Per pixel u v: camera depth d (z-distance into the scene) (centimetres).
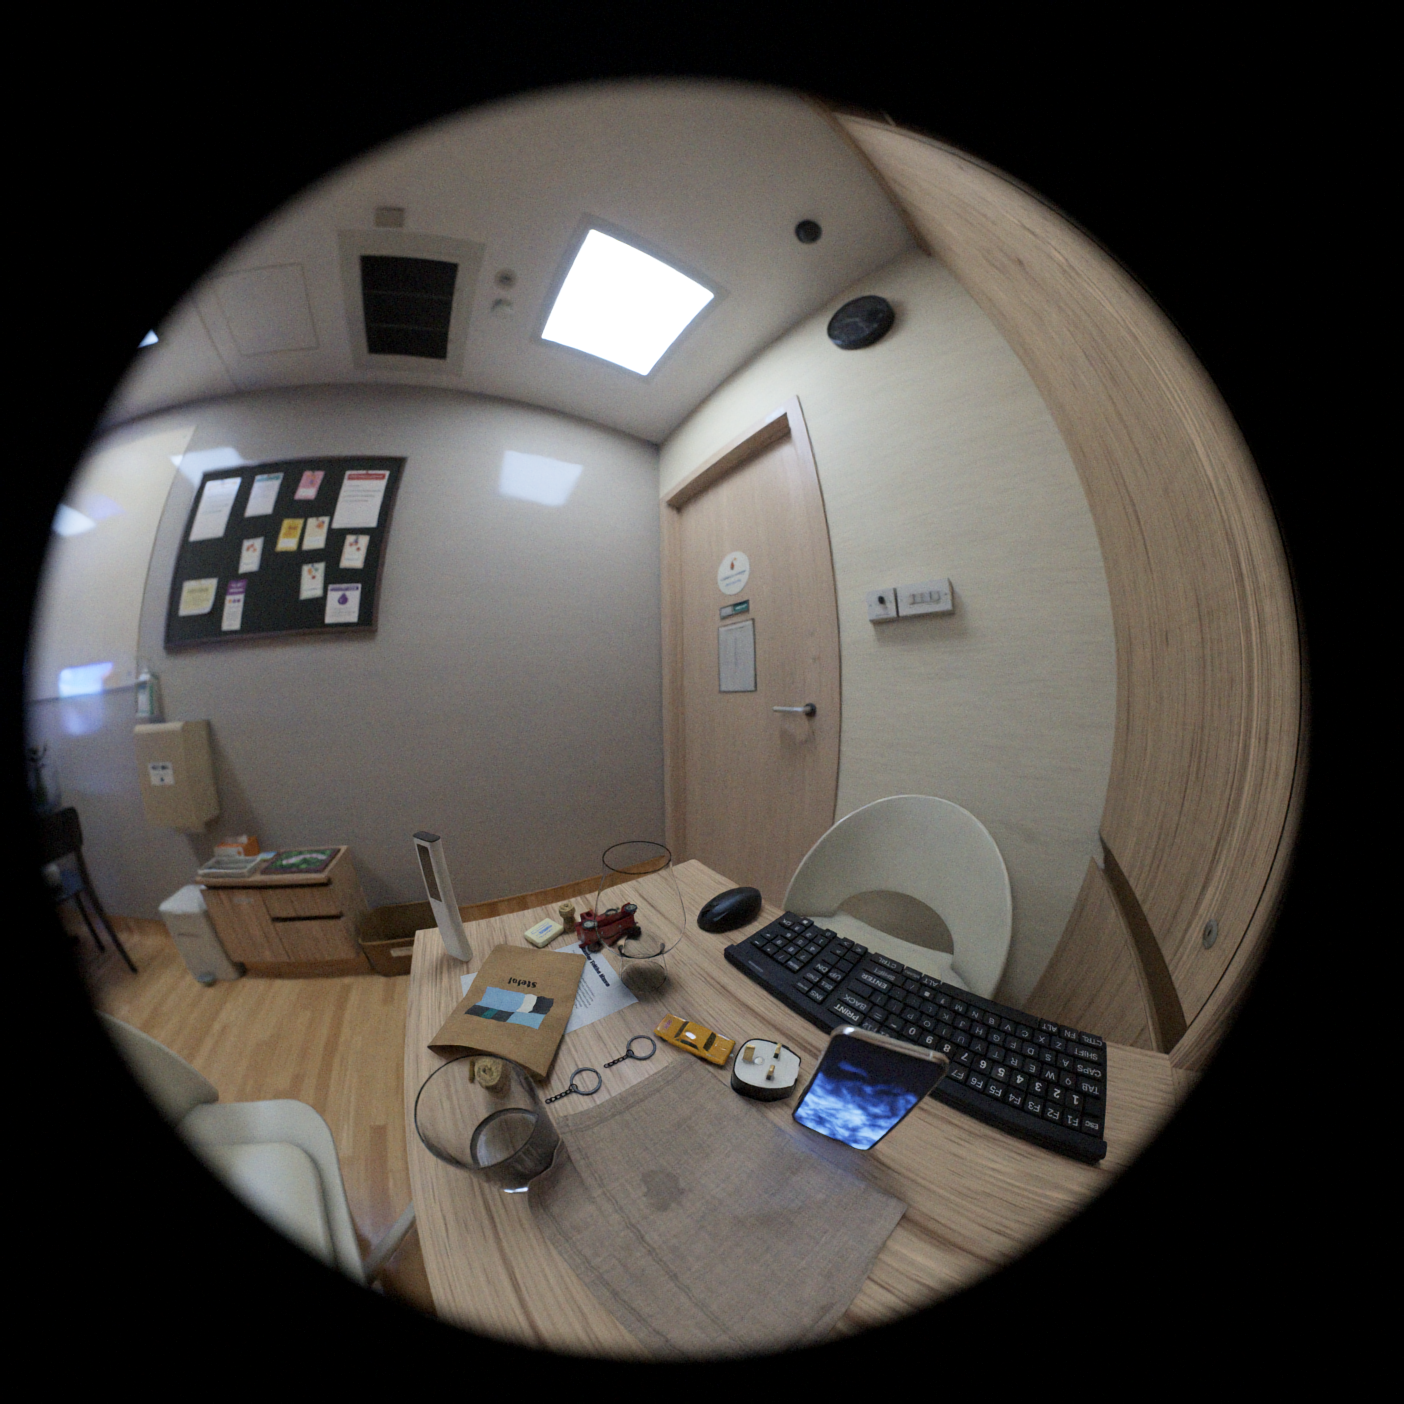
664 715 172.0
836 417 72.1
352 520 79.8
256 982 36.9
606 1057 18.9
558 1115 12.6
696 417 130.6
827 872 74.3
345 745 89.3
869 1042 9.6
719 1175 8.0
